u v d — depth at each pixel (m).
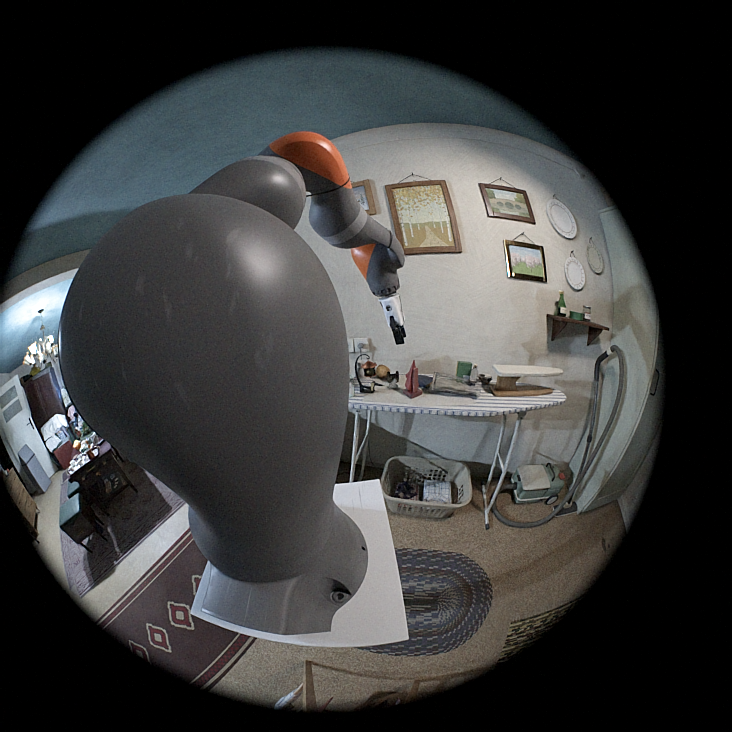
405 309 0.955
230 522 0.067
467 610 0.316
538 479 0.687
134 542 0.696
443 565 0.626
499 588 0.338
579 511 0.347
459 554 0.650
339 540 0.176
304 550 0.115
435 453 1.206
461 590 0.444
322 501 0.105
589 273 0.303
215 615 0.068
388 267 0.521
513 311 0.690
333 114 0.364
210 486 0.055
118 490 1.015
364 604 0.152
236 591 0.098
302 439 0.067
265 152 0.183
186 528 0.973
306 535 0.106
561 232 0.320
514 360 0.773
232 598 0.090
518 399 0.567
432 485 1.055
